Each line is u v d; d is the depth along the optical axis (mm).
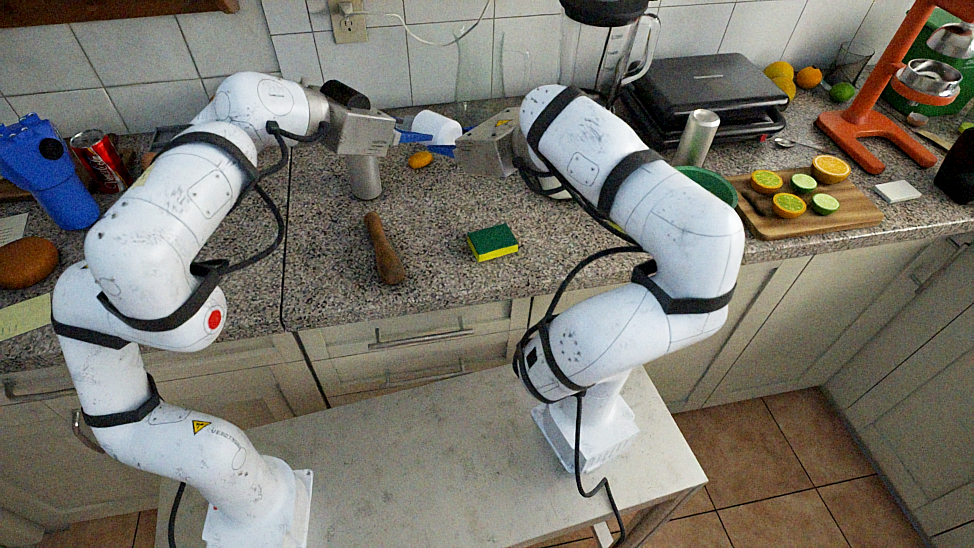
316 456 866
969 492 1261
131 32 1043
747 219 1009
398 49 1170
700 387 1501
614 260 952
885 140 1216
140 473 1244
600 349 478
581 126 520
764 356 1445
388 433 894
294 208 1035
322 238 981
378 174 1029
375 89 1231
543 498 826
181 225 459
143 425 600
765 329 1304
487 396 942
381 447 878
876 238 1018
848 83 1294
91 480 1226
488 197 1063
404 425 904
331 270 928
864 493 1558
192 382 1005
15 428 1017
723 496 1550
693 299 476
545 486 838
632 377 971
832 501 1543
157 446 589
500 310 1034
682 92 1114
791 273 1127
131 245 425
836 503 1539
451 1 1114
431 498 824
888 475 1487
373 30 1128
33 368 828
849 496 1552
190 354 940
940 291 1271
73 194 936
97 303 496
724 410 1735
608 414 816
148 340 500
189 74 1128
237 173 514
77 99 1121
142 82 1121
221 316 531
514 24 1178
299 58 1142
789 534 1481
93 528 1470
